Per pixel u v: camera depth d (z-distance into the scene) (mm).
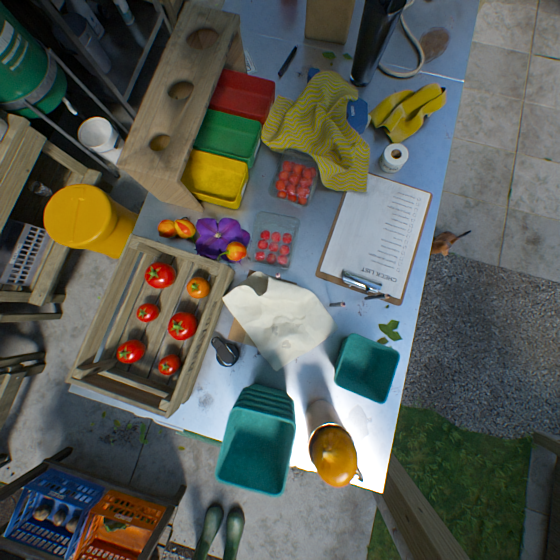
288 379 464
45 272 1206
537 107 1547
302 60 578
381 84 566
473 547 1171
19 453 1251
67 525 1041
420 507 589
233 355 454
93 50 1257
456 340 1324
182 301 482
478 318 1342
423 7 599
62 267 1287
